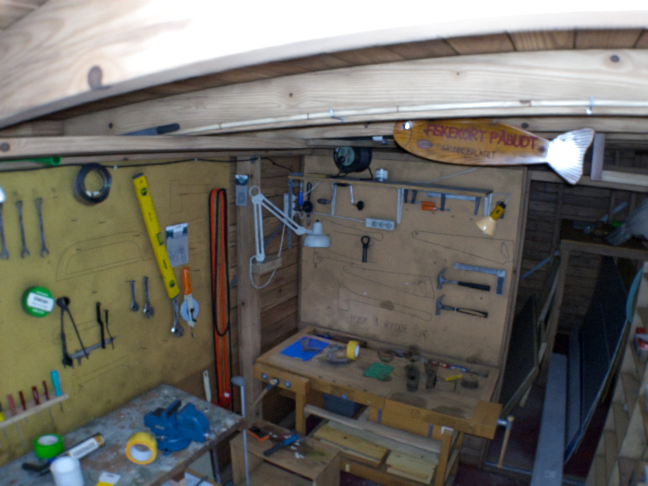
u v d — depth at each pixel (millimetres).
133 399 1855
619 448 1885
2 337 1298
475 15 241
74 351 1573
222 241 2269
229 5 311
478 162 1491
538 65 794
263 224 2787
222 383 2430
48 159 1139
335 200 2990
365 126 1644
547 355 3832
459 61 863
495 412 2157
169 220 1958
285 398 3295
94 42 391
